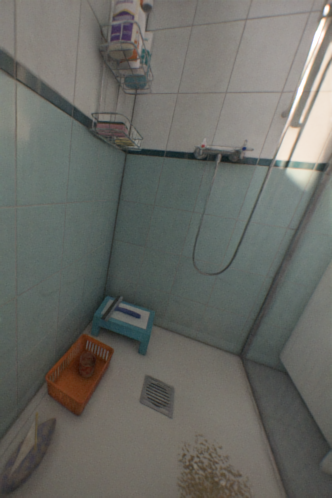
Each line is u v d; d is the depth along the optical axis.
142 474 0.571
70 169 0.600
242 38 0.765
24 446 0.516
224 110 0.839
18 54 0.359
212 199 0.935
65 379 0.804
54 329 0.760
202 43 0.813
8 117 0.371
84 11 0.491
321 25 0.646
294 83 0.742
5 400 0.578
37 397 0.725
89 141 0.664
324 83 0.714
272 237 0.883
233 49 0.783
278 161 0.812
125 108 0.882
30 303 0.576
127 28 0.536
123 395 0.778
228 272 0.985
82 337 0.926
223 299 1.025
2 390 0.553
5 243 0.437
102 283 1.210
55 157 0.523
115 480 0.552
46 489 0.519
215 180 0.912
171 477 0.573
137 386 0.821
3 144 0.375
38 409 0.692
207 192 0.936
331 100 0.718
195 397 0.811
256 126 0.813
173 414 0.737
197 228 0.990
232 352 1.074
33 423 0.524
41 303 0.631
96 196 0.822
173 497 0.536
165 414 0.730
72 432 0.642
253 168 0.849
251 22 0.746
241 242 0.852
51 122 0.478
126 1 0.520
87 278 0.954
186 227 1.009
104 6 0.561
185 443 0.656
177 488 0.554
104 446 0.620
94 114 0.652
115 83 0.736
